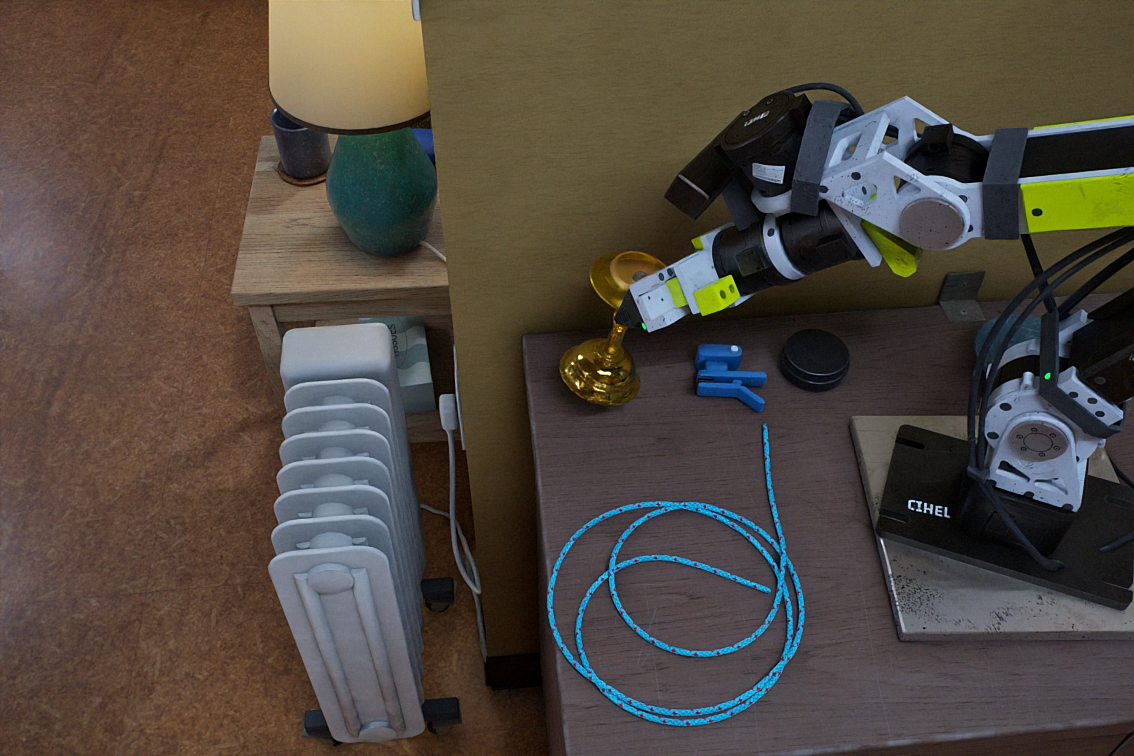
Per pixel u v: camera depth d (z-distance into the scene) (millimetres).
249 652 1767
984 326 1088
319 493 1254
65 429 2076
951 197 707
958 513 930
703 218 1033
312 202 1662
